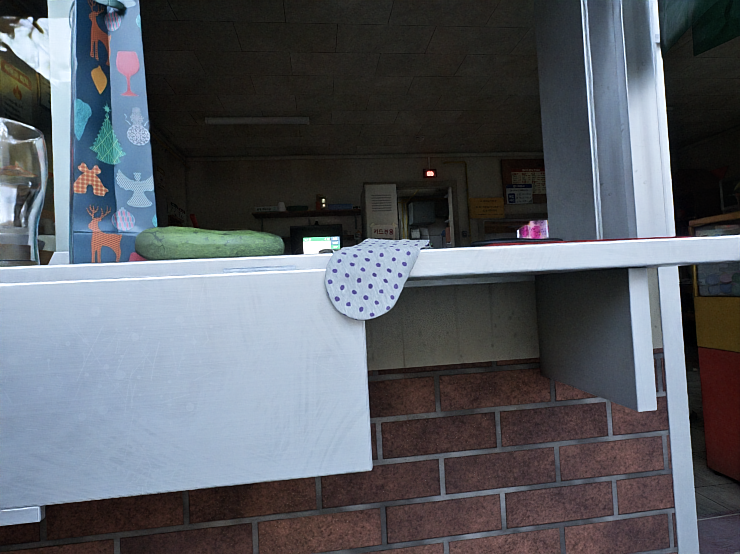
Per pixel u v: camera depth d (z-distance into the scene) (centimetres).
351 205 463.8
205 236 48.7
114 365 38.3
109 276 40.0
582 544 70.8
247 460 39.4
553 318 66.1
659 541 72.4
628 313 49.9
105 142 51.3
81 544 61.8
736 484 172.2
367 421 40.8
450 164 502.3
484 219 503.1
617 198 72.8
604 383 54.8
